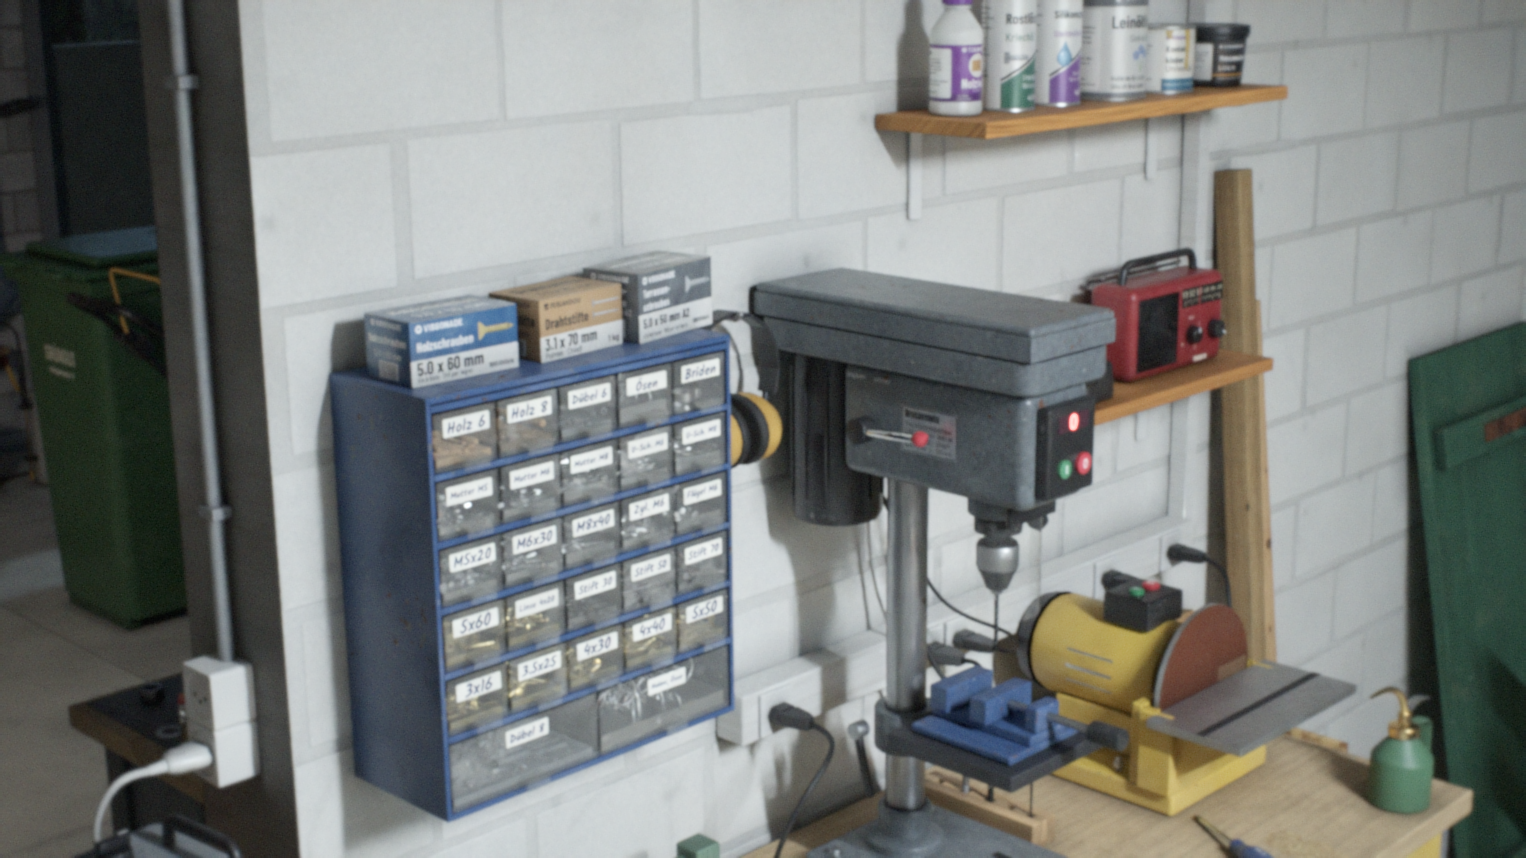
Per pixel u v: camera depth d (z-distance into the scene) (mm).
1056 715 2078
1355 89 3087
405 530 1774
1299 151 2995
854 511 2204
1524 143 3560
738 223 2165
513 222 1942
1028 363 2018
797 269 2244
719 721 2265
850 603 2410
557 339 1859
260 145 1729
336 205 1794
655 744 2207
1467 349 3470
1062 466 1986
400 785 1858
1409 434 3420
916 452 2078
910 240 2377
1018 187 2514
